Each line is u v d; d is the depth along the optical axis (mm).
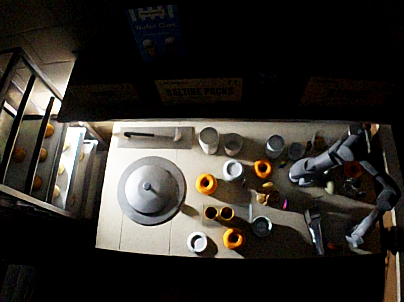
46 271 1758
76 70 847
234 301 1881
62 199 1303
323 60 715
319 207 1238
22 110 942
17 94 1296
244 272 1962
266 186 1268
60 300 1964
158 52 743
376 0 687
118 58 846
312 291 1845
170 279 1988
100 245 1260
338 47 729
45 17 829
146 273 2020
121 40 954
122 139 1474
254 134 1419
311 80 712
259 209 1265
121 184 1372
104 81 814
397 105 823
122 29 902
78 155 1398
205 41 800
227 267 1989
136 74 835
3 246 1705
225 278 1957
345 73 692
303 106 839
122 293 1967
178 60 779
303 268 1924
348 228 1167
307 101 808
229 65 755
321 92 754
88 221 1432
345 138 1226
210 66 760
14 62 835
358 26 799
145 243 1249
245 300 1876
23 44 948
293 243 1186
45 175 1183
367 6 716
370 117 815
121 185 1370
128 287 1984
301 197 1266
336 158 895
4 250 1612
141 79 882
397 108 818
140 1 606
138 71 849
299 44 783
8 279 1370
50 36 919
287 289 1875
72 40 946
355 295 1356
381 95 730
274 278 1920
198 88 789
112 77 818
